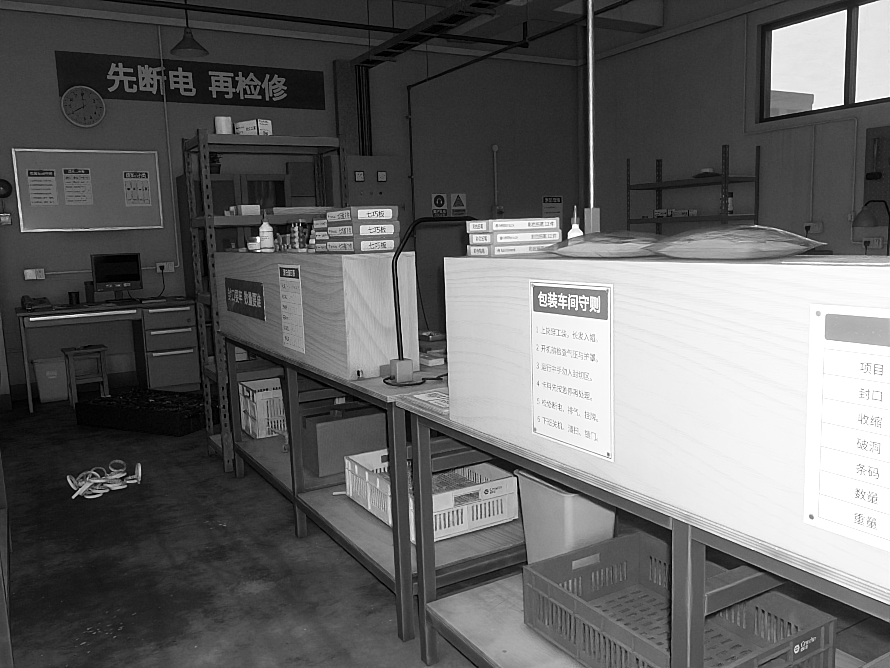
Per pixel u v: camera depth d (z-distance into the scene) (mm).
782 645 1560
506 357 1602
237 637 2348
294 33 6920
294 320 2777
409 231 2266
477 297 1678
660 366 1221
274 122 6950
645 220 7369
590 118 2363
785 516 1045
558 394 1456
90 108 6148
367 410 3463
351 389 2439
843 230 6105
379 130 7486
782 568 1088
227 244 6615
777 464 1048
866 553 948
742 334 1077
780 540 1056
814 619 1689
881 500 922
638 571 2167
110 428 5047
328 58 7148
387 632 2345
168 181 6537
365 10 7285
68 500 3666
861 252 5995
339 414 3345
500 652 1869
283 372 4114
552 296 1441
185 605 2566
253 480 3866
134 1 5611
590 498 2072
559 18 7062
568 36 8537
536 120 8432
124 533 3223
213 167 6472
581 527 2072
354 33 7253
